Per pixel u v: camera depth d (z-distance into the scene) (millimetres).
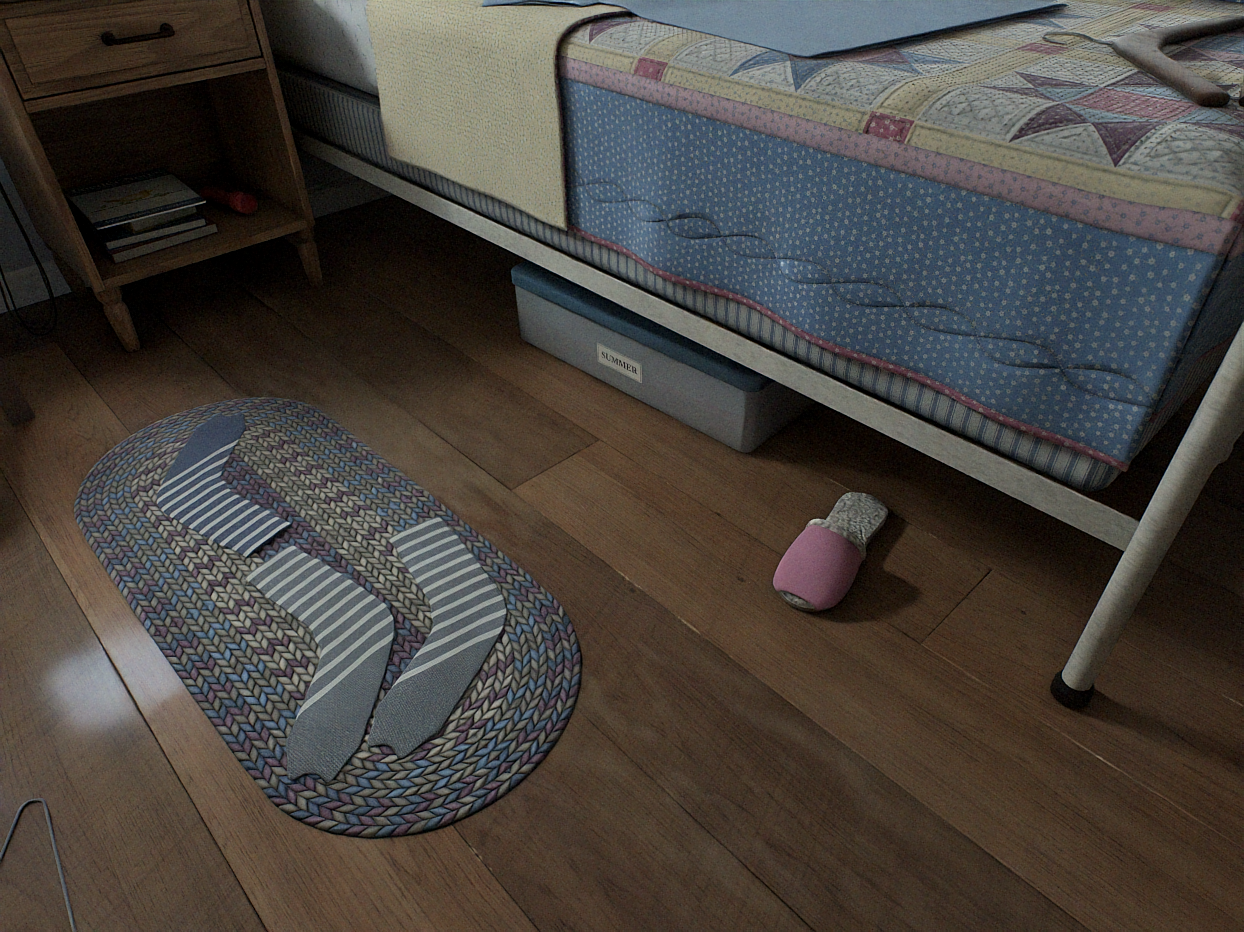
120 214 1610
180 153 1885
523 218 1403
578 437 1414
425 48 1359
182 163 1897
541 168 1271
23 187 1624
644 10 1190
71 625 1102
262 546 1207
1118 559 1173
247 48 1542
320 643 1064
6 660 1058
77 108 1714
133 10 1393
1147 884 823
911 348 947
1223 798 892
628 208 1187
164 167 1875
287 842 868
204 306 1804
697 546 1204
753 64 970
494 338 1680
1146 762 926
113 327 1618
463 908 814
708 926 797
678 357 1360
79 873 845
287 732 966
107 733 973
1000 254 820
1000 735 956
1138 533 829
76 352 1658
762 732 963
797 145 930
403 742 949
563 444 1400
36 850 864
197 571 1172
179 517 1257
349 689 1007
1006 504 1267
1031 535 1213
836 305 982
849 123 874
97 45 1381
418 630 1083
